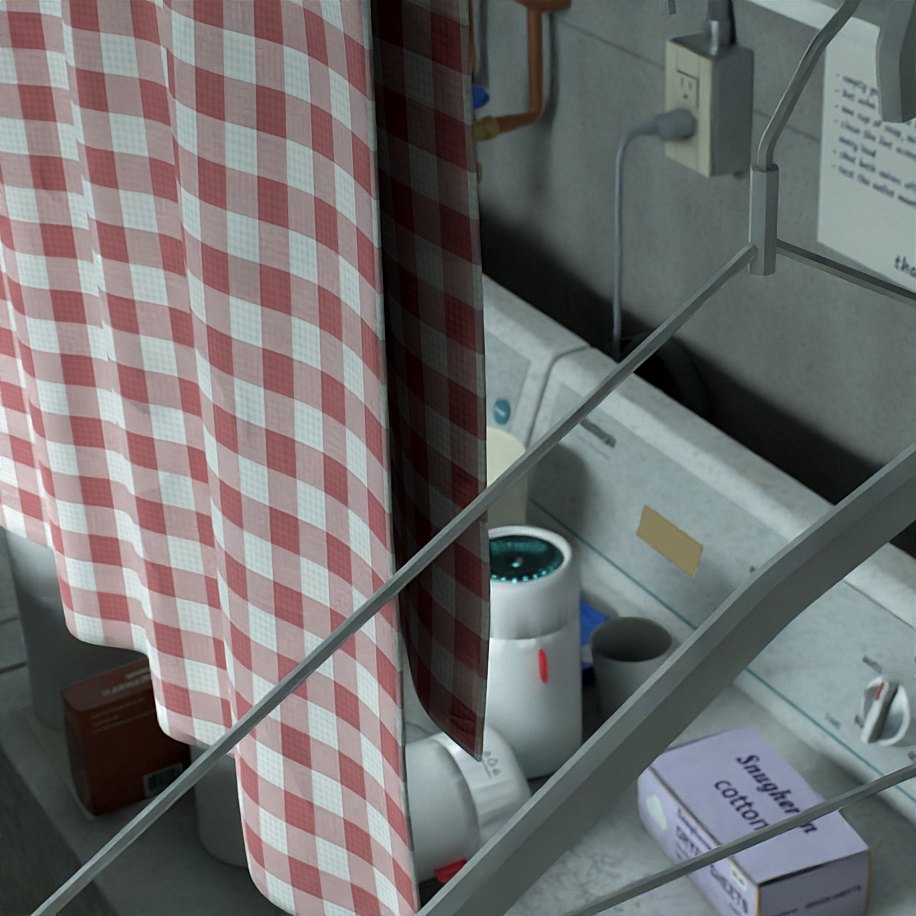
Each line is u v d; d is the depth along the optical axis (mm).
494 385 2098
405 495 615
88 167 662
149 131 642
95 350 751
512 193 2498
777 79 2011
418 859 1555
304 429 586
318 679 623
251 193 568
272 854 672
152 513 716
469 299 543
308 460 589
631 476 1925
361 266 533
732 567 1813
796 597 350
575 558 1659
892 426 2006
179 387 684
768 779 1601
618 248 2092
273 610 626
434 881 1606
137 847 1652
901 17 314
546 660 1642
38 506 869
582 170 2352
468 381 556
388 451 546
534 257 2495
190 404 684
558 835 344
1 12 699
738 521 1810
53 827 1688
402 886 624
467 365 554
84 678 1748
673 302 2268
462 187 529
